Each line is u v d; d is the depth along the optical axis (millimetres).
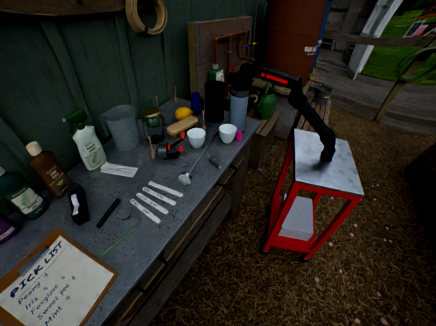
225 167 833
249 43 1598
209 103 986
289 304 1147
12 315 434
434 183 1578
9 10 487
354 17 6068
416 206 1654
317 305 1126
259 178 1962
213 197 939
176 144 875
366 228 1514
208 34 1147
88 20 665
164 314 1118
